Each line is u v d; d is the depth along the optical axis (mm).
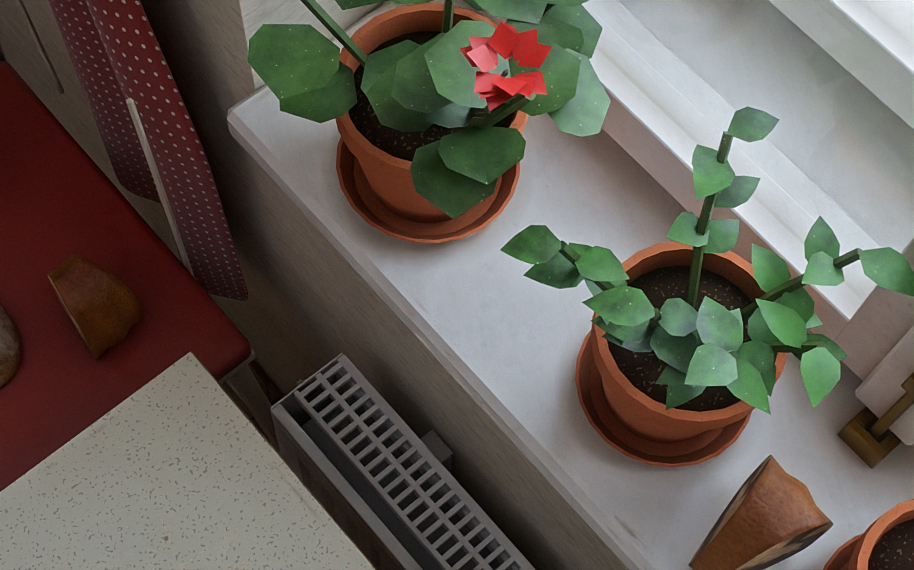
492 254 991
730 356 740
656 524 915
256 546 1049
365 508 1166
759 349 805
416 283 979
